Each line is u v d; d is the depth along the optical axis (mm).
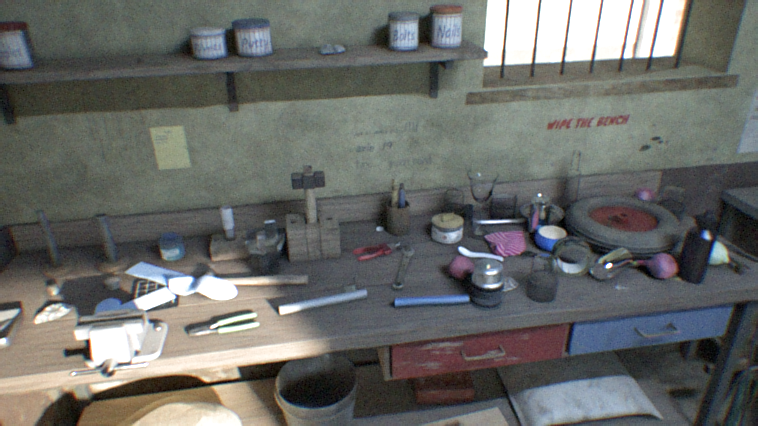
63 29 1522
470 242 1772
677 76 1899
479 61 1758
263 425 1947
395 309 1460
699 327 1603
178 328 1406
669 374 2412
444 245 1758
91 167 1707
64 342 1365
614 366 2030
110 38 1552
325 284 1572
